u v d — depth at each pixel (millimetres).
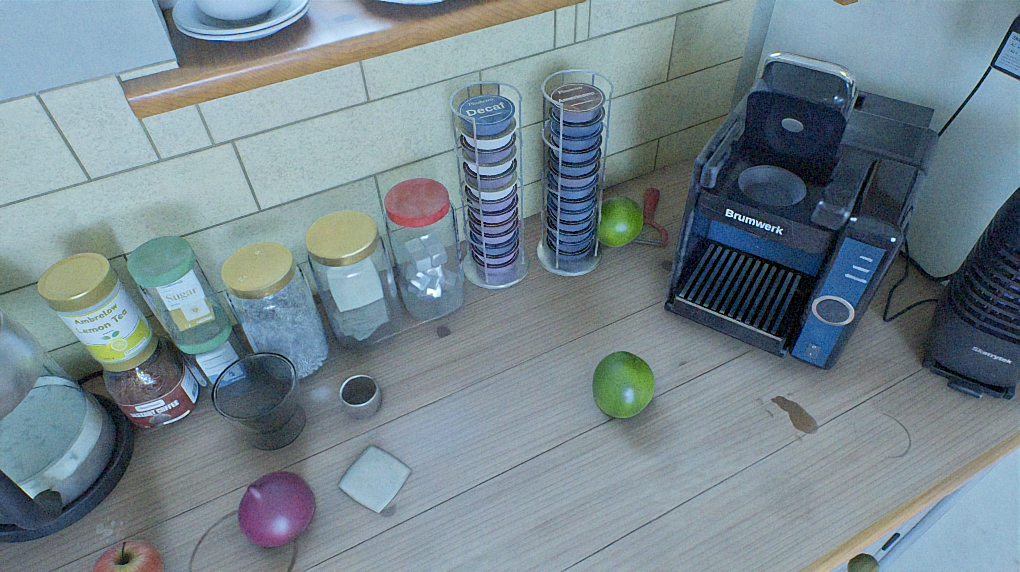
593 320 857
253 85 656
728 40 964
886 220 627
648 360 810
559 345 830
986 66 738
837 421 743
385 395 786
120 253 732
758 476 700
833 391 771
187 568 651
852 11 861
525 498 691
